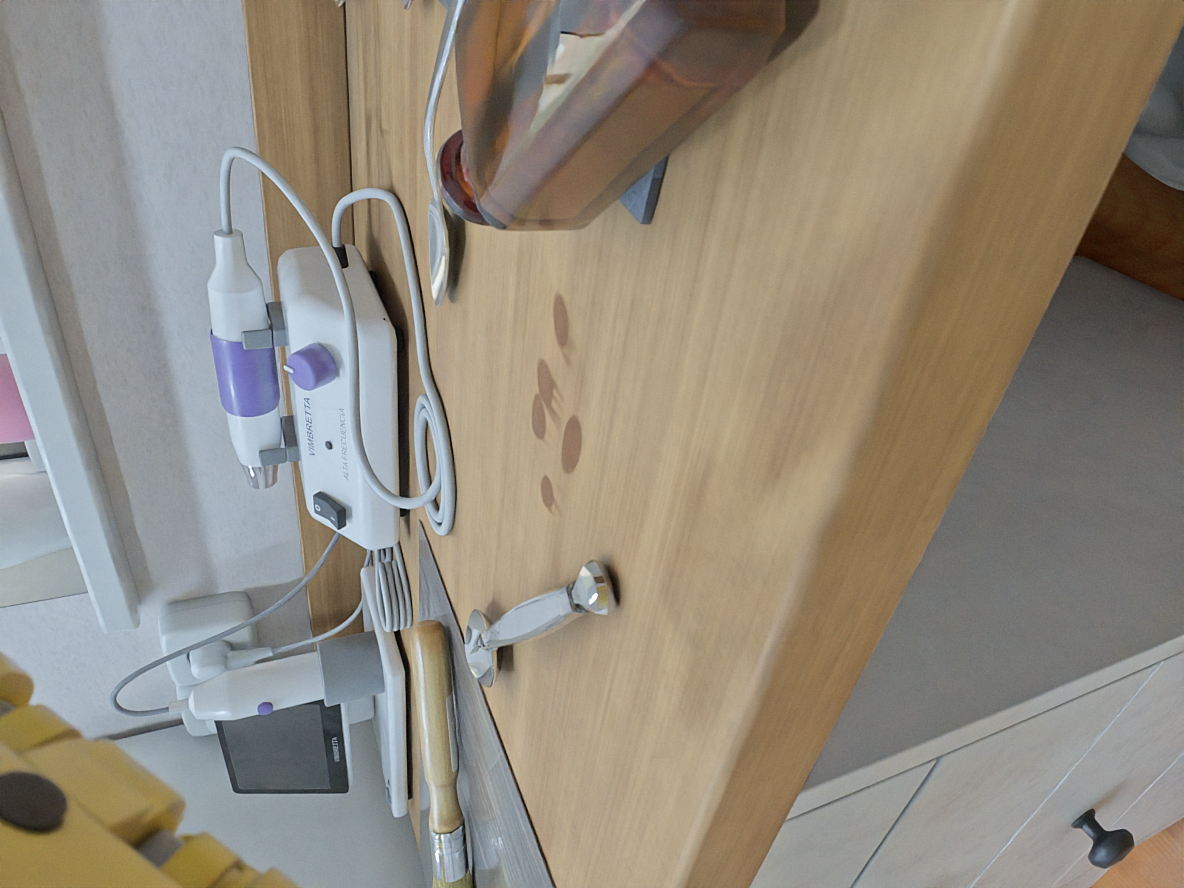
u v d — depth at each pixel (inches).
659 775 7.08
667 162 5.59
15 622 24.56
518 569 10.47
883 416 4.12
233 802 27.28
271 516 26.29
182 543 25.45
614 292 6.67
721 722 5.90
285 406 23.32
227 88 18.60
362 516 17.75
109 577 23.76
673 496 6.16
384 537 18.27
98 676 27.16
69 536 22.51
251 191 20.18
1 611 24.13
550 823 10.64
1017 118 3.28
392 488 17.54
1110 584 14.91
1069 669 12.84
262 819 26.92
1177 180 21.94
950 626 13.37
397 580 19.85
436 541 15.69
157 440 23.05
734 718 5.72
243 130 19.28
